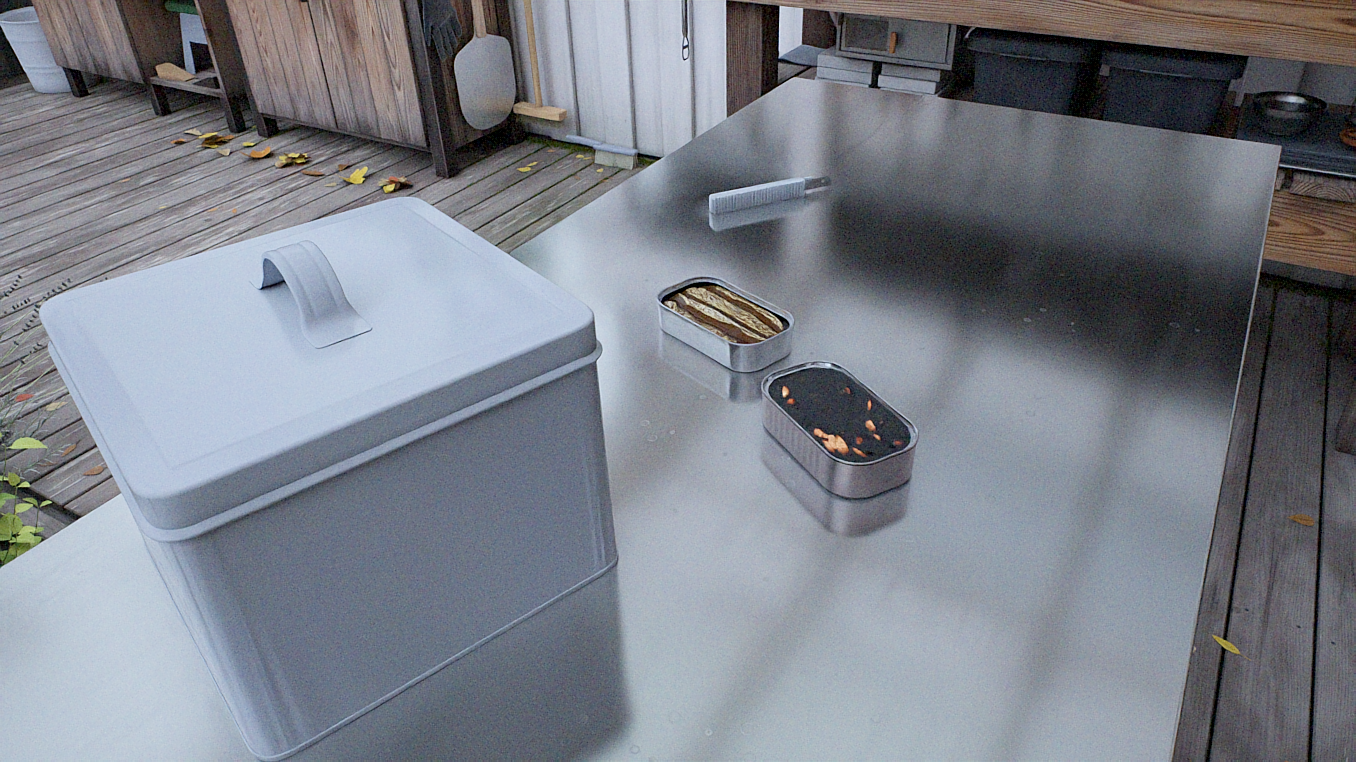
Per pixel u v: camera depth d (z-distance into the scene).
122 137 3.577
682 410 0.614
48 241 2.821
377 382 0.378
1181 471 0.554
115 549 0.517
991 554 0.501
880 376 0.643
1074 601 0.473
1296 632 1.509
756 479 0.556
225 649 0.369
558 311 0.423
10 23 3.874
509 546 0.442
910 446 0.534
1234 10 1.581
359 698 0.421
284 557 0.365
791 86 1.186
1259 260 0.773
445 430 0.390
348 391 0.373
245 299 0.438
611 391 0.634
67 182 3.209
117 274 2.633
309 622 0.386
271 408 0.365
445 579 0.425
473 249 0.478
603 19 3.075
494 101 3.230
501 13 3.179
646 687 0.435
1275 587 1.589
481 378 0.390
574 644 0.456
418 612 0.422
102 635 0.467
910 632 0.458
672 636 0.459
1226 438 0.579
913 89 2.045
